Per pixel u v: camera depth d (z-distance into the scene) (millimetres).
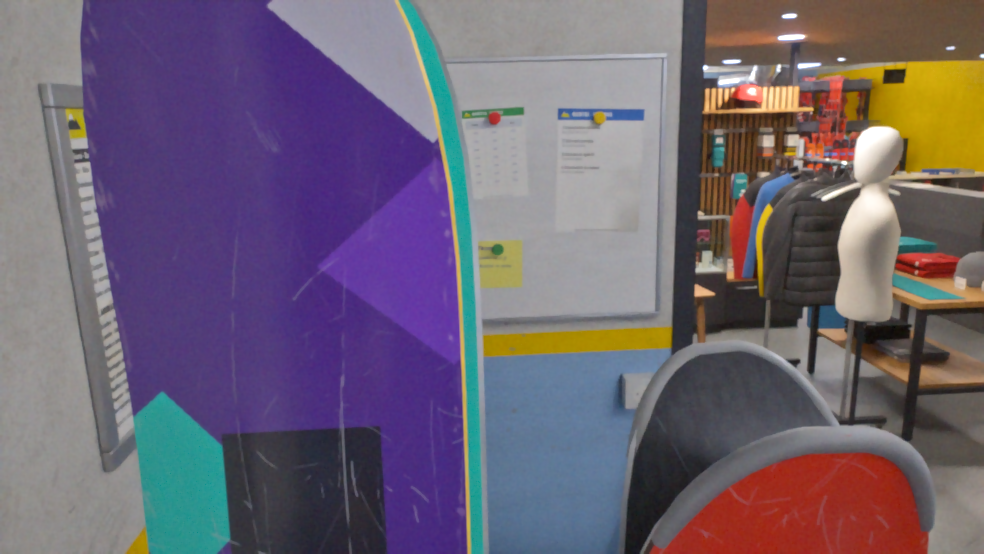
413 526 254
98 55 199
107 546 845
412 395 247
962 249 5564
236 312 235
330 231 228
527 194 1659
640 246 1707
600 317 1739
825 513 231
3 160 678
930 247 4377
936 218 5817
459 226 256
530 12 1577
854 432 209
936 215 5815
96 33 195
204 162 216
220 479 248
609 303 1736
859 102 12081
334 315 238
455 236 234
